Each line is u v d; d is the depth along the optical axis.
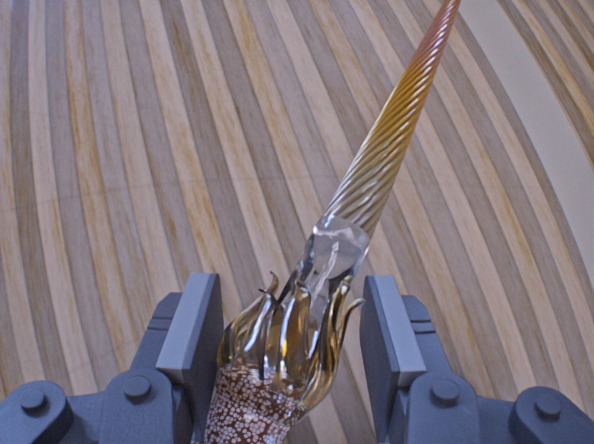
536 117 0.154
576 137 0.154
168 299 0.104
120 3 0.154
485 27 0.166
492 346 0.127
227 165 0.137
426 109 0.150
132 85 0.143
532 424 0.063
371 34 0.158
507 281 0.133
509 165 0.146
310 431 0.115
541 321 0.130
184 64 0.147
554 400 0.066
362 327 0.115
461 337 0.127
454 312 0.129
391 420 0.083
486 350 0.126
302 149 0.141
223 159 0.137
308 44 0.154
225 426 0.090
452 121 0.149
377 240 0.134
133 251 0.126
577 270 0.137
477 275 0.133
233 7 0.157
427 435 0.063
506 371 0.125
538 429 0.062
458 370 0.124
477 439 0.062
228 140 0.139
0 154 0.131
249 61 0.149
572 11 0.178
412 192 0.140
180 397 0.076
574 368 0.126
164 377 0.074
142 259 0.126
